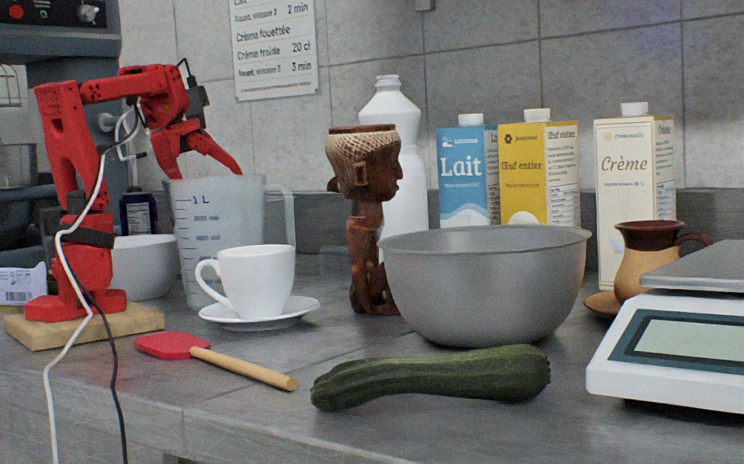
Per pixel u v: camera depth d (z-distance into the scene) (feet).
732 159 3.628
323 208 5.018
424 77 4.571
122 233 4.770
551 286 2.584
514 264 2.527
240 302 3.179
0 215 4.769
